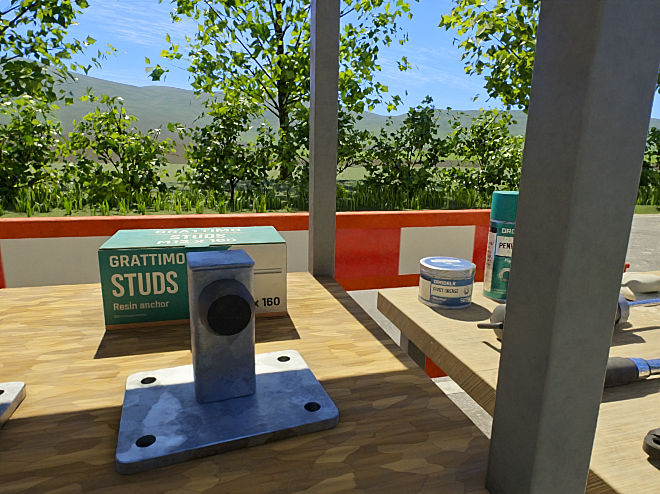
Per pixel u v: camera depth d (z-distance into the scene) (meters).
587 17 0.153
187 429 0.252
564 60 0.163
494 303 0.780
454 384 2.138
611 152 0.161
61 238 0.881
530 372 0.188
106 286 0.398
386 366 0.349
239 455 0.243
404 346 0.826
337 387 0.316
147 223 0.919
